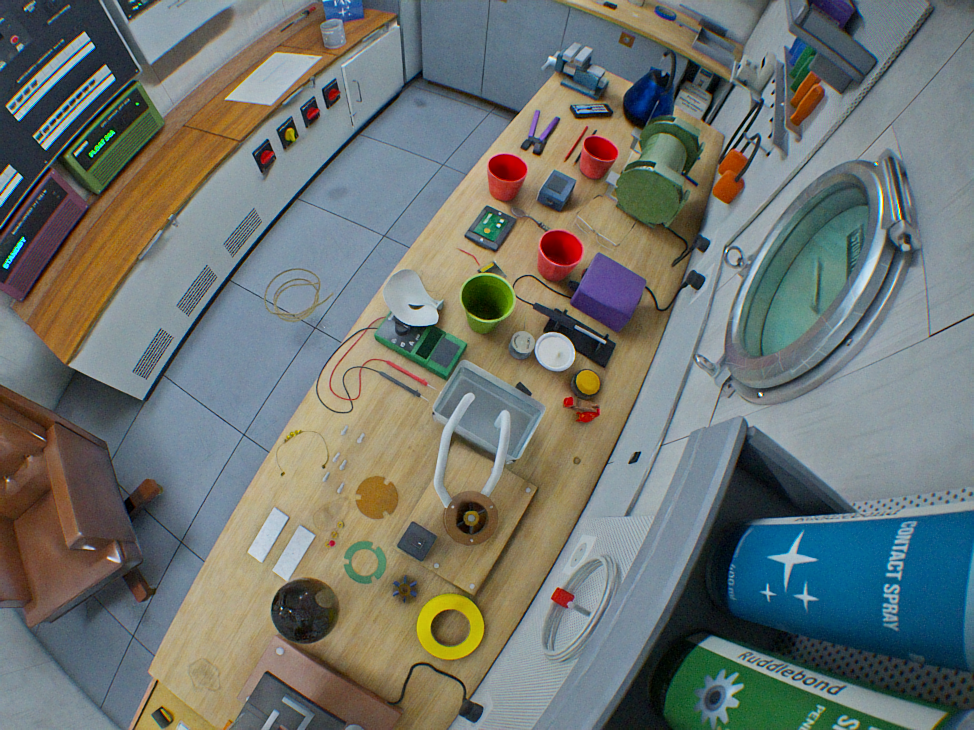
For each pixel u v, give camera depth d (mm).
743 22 1195
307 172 2029
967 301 142
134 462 1832
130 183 1468
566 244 969
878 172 242
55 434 1222
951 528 76
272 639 821
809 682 115
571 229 1046
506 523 876
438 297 1007
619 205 1007
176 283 1668
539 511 897
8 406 1059
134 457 1837
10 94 757
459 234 1045
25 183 1032
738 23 1218
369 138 2213
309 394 963
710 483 211
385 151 2184
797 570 154
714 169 1108
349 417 950
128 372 1659
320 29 1675
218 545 893
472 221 1054
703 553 236
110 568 1239
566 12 1404
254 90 1563
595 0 1322
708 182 1093
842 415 270
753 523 216
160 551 1740
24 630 1591
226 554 889
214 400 1887
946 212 165
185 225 1527
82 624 1654
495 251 1028
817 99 419
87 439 1402
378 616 857
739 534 217
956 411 143
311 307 1951
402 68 2064
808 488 207
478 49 1856
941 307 171
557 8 1406
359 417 949
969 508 72
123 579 1710
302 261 2031
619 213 1059
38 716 1194
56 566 1217
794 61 537
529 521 893
